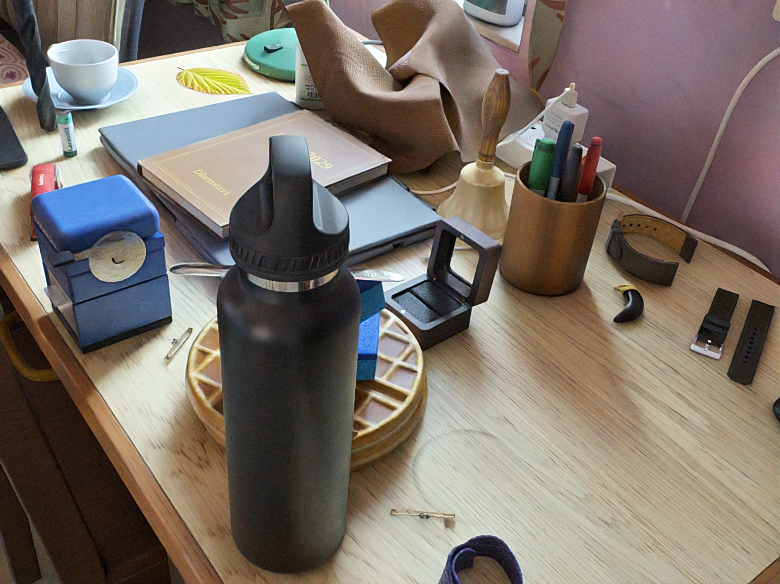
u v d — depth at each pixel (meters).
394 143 0.924
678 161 0.964
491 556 0.533
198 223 0.770
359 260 0.771
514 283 0.764
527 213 0.719
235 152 0.847
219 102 0.975
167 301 0.674
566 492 0.582
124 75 1.019
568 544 0.548
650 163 0.997
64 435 0.897
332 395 0.427
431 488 0.575
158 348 0.665
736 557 0.551
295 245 0.369
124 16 1.196
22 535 1.172
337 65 0.927
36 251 0.754
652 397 0.666
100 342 0.655
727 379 0.690
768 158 0.875
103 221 0.604
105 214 0.610
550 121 0.912
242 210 0.390
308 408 0.422
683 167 0.962
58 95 0.984
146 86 1.040
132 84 0.999
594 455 0.612
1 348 0.571
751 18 0.841
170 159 0.825
